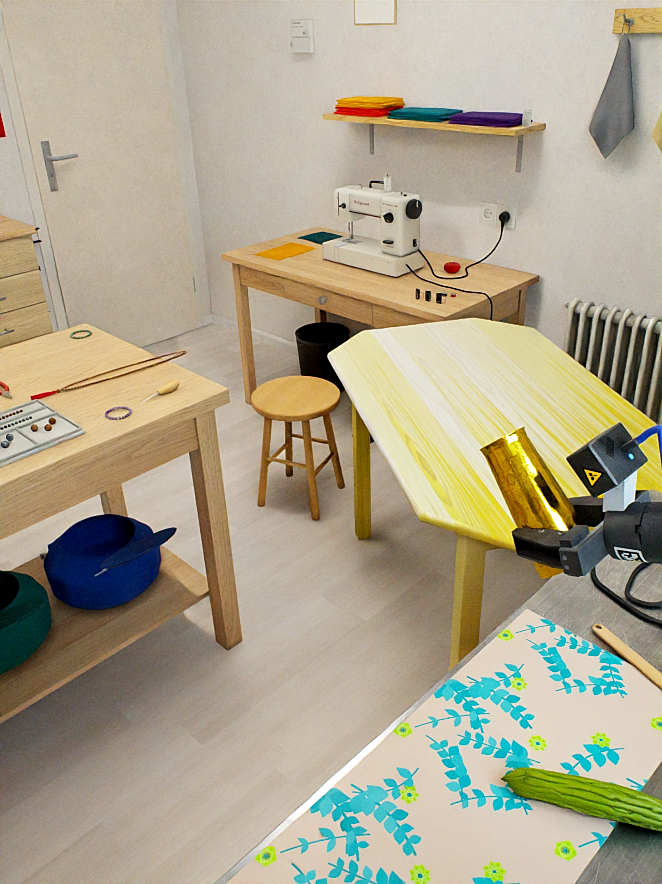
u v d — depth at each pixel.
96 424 1.783
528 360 2.277
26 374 2.050
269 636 2.360
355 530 2.790
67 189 3.813
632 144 2.563
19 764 1.986
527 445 0.800
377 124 3.294
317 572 2.619
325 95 3.442
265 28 3.552
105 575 2.132
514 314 3.043
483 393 2.096
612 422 1.927
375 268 3.058
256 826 1.811
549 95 2.705
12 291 3.308
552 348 2.348
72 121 3.720
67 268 3.949
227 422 3.601
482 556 1.648
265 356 4.271
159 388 1.943
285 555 2.707
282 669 2.240
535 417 1.965
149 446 1.856
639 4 2.391
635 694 0.984
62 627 2.140
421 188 3.252
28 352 2.185
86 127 3.779
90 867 1.739
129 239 4.146
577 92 2.630
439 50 2.949
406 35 3.029
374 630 2.366
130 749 2.015
